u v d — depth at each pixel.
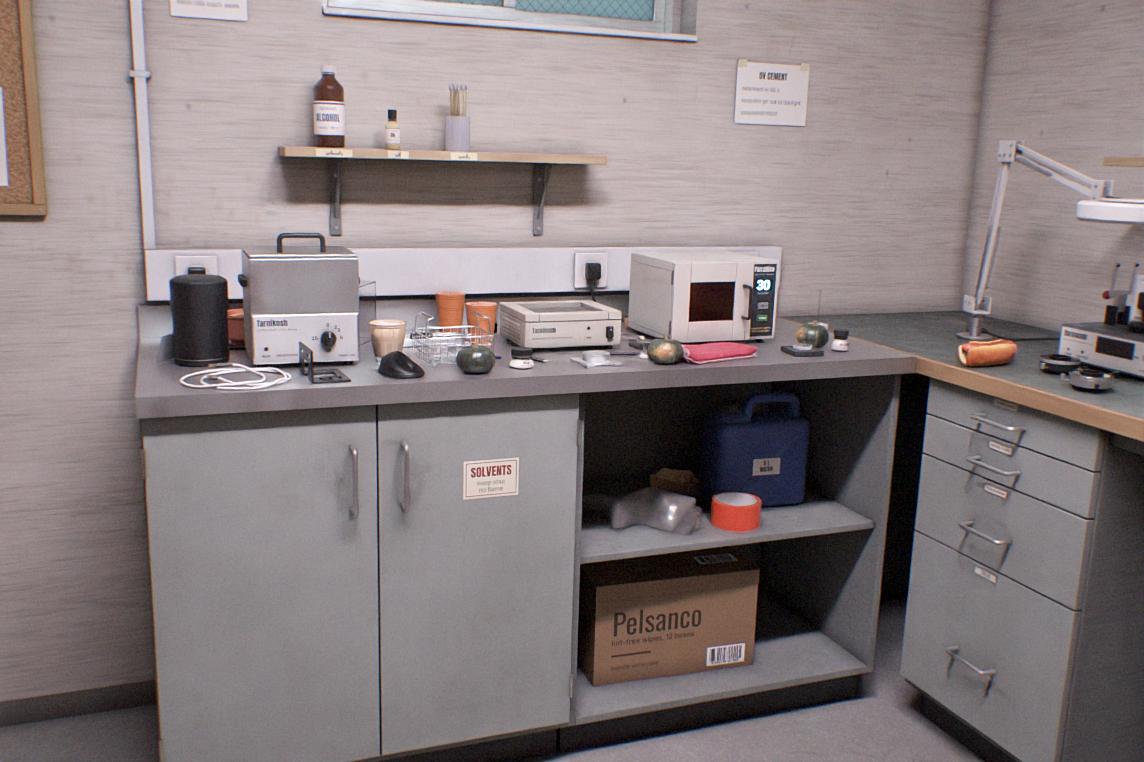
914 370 2.303
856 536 2.500
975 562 2.191
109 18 2.111
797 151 2.746
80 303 2.200
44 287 2.169
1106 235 2.559
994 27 2.864
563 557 2.107
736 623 2.435
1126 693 2.052
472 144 2.431
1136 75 2.458
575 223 2.563
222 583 1.868
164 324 2.258
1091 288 2.608
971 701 2.223
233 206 2.270
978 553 2.181
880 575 2.443
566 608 2.134
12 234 2.128
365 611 1.977
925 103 2.859
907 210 2.910
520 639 2.110
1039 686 2.044
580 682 2.368
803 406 2.682
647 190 2.614
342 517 1.923
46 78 2.093
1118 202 1.979
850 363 2.237
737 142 2.677
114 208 2.186
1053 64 2.683
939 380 2.265
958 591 2.243
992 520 2.139
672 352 2.109
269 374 1.932
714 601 2.404
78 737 2.286
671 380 2.088
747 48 2.633
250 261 1.918
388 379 1.919
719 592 2.403
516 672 2.123
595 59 2.496
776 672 2.441
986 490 2.149
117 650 2.376
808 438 2.507
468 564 2.034
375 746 2.043
